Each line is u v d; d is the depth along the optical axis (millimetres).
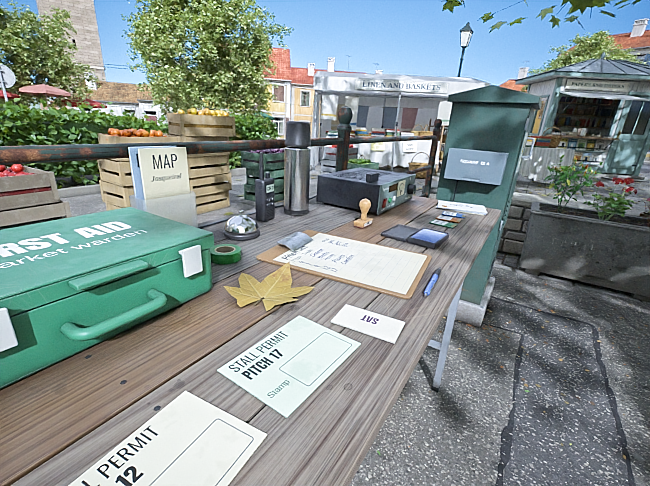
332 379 380
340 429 319
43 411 319
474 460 1118
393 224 976
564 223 2371
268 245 761
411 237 822
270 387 361
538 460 1131
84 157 712
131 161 646
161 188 675
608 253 2291
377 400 355
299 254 708
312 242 781
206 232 520
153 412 325
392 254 738
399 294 569
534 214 2453
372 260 700
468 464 1103
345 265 668
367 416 335
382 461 1096
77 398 335
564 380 1505
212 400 343
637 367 1619
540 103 1636
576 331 1885
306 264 662
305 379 375
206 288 537
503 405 1348
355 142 1720
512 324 1915
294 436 309
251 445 297
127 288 424
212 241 525
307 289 566
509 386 1450
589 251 2345
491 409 1325
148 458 280
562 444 1194
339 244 779
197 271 497
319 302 538
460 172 1655
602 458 1152
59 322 367
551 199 2903
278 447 298
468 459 1120
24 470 268
